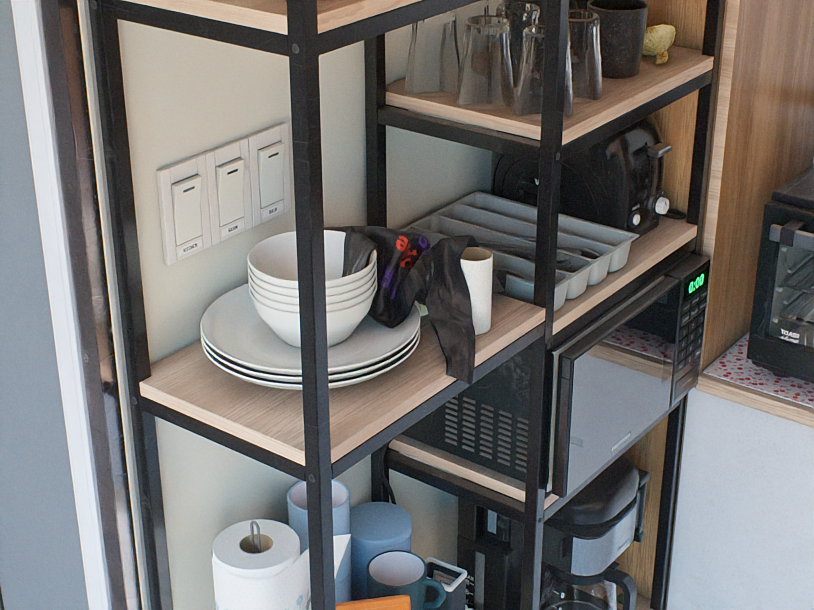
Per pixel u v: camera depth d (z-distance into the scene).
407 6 1.393
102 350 1.602
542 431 1.892
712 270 2.179
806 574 2.265
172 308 1.681
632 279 1.998
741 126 2.119
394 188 1.989
